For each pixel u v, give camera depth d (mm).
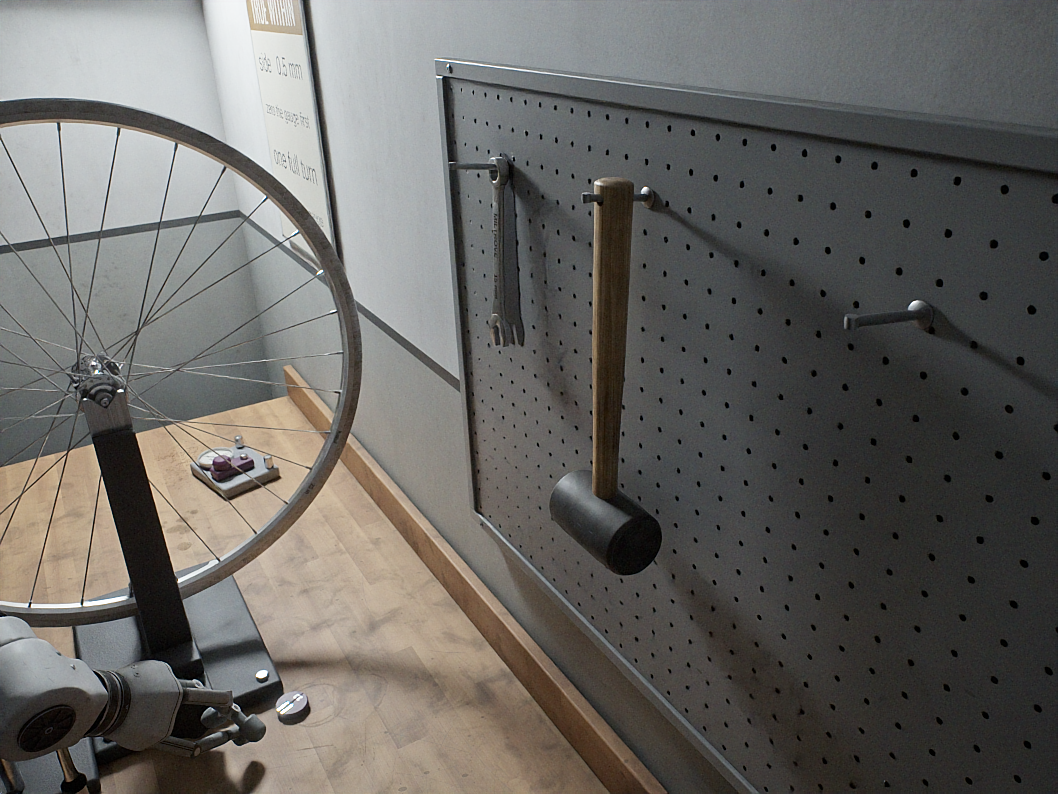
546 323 831
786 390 571
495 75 790
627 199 619
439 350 1132
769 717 677
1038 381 420
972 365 448
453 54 894
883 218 473
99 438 976
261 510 1507
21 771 989
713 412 643
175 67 1829
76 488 1597
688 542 714
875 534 535
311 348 1725
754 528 635
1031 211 402
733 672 704
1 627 781
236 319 2084
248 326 2105
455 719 1064
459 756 1013
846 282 506
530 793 964
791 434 577
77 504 1547
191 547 1414
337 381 1615
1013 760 487
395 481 1450
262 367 2160
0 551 1424
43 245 1823
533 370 879
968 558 480
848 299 508
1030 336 418
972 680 498
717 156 573
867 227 484
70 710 752
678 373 669
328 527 1452
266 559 1377
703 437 661
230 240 2011
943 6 431
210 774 1003
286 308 1827
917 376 479
